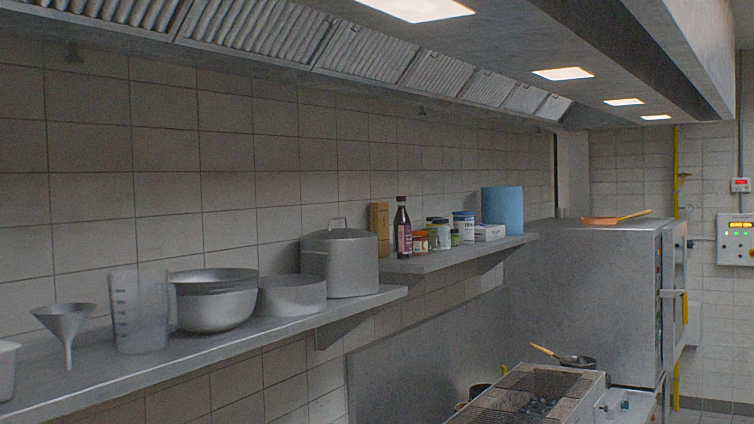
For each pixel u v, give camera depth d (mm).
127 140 1432
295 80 1843
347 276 1785
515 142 3633
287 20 1640
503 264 3470
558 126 4102
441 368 2739
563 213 3951
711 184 4717
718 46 2389
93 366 1173
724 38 2749
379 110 2363
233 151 1718
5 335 1200
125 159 1428
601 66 1748
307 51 1793
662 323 3290
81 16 1218
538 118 3665
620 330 3185
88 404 1044
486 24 1230
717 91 2365
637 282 3133
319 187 2048
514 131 3618
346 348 2180
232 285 1370
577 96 2411
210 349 1277
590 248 3235
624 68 1804
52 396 1008
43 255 1265
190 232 1591
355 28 1873
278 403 1877
